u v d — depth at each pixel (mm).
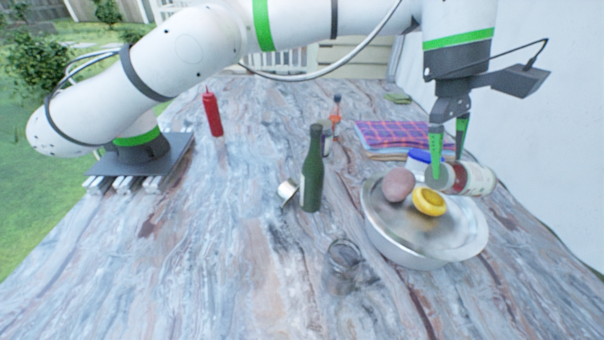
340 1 467
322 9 469
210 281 496
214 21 355
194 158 833
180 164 805
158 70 377
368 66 1621
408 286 494
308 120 1073
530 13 661
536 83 320
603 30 515
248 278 502
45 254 538
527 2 680
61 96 442
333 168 801
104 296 469
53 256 534
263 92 1330
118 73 398
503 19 748
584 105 540
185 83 405
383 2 455
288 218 630
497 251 562
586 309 465
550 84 619
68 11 8504
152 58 369
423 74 429
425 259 472
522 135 695
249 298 471
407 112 1156
